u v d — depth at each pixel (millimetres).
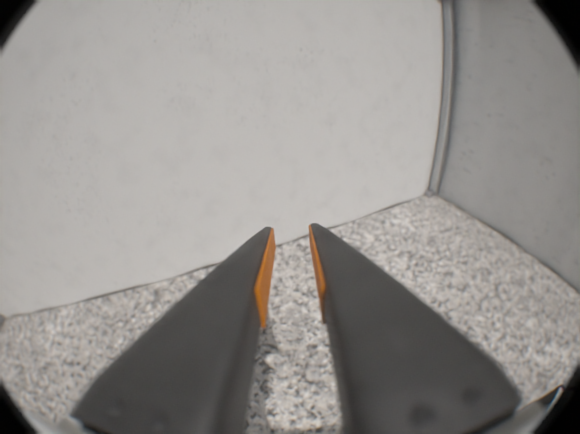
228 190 572
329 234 123
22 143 294
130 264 548
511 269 505
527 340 311
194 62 399
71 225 434
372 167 726
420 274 562
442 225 734
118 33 301
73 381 309
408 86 642
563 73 265
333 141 633
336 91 562
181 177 512
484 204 704
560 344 253
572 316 289
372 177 747
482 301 445
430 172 890
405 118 700
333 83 548
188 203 548
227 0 356
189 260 621
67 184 393
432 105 714
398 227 749
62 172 376
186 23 349
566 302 333
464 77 615
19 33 173
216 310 66
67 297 491
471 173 734
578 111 264
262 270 92
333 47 497
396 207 858
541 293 398
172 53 373
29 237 375
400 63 588
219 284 81
